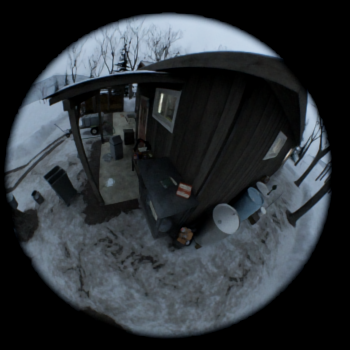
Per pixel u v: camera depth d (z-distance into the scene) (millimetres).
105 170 3236
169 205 1386
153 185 1580
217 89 845
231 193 2035
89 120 4371
